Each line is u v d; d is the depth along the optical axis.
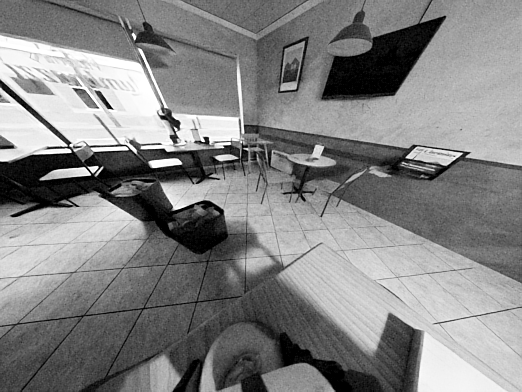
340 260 0.221
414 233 1.376
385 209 1.490
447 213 1.127
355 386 0.074
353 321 0.154
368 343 0.140
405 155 1.168
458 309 0.869
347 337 0.142
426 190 1.165
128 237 1.182
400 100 1.055
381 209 1.523
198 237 0.891
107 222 1.317
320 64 1.365
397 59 0.936
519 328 0.804
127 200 1.069
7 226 1.199
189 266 0.997
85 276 0.894
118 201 1.065
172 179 2.220
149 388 0.107
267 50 1.756
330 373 0.083
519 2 0.633
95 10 1.138
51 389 0.536
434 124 0.978
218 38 1.617
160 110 1.379
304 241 1.272
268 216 1.557
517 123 0.755
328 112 1.508
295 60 1.528
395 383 0.119
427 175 1.089
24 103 1.308
